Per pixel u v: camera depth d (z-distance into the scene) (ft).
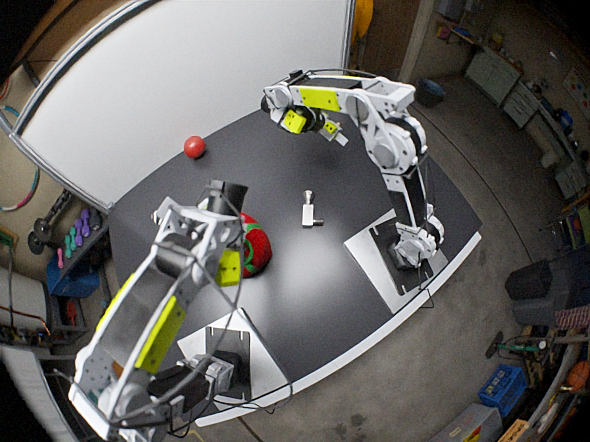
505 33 3.666
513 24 2.725
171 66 1.390
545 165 5.299
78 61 0.573
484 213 4.631
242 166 2.257
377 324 1.666
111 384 0.377
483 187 4.933
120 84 1.143
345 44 2.151
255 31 1.560
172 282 0.618
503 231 4.420
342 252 1.905
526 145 5.870
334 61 2.457
